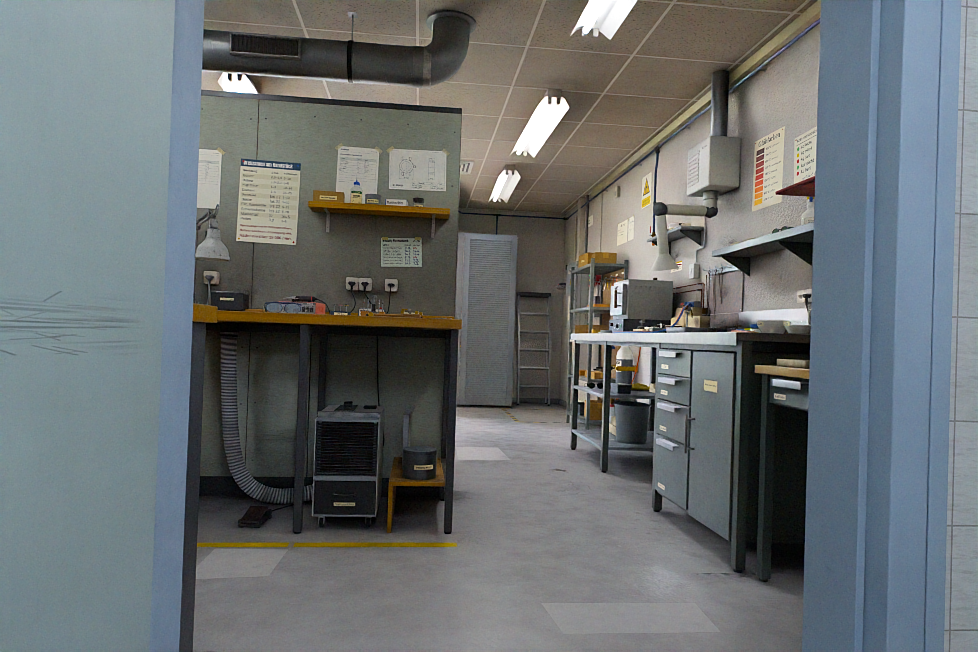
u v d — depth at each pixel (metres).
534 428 6.042
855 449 0.953
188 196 0.936
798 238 2.987
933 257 0.910
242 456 3.068
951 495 0.921
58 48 0.566
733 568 2.403
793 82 3.311
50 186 0.561
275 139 3.265
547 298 8.386
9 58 0.506
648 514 3.154
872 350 0.944
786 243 3.084
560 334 8.447
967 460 0.924
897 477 0.900
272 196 3.258
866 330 0.946
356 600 2.023
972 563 0.924
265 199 3.254
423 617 1.917
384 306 3.315
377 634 1.800
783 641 1.845
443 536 2.696
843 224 0.998
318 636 1.776
